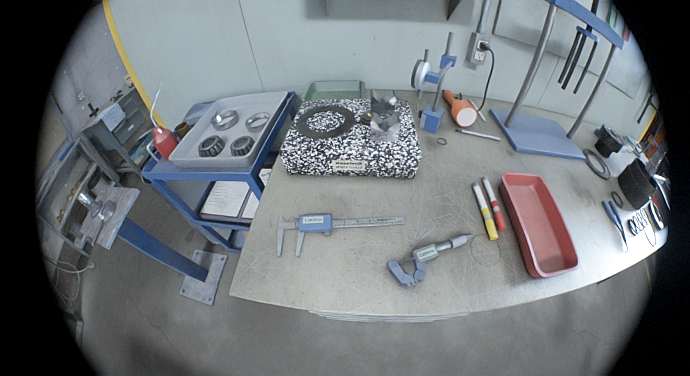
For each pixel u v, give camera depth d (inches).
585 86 21.30
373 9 20.77
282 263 13.69
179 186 33.01
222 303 40.14
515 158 19.44
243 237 42.89
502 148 20.49
